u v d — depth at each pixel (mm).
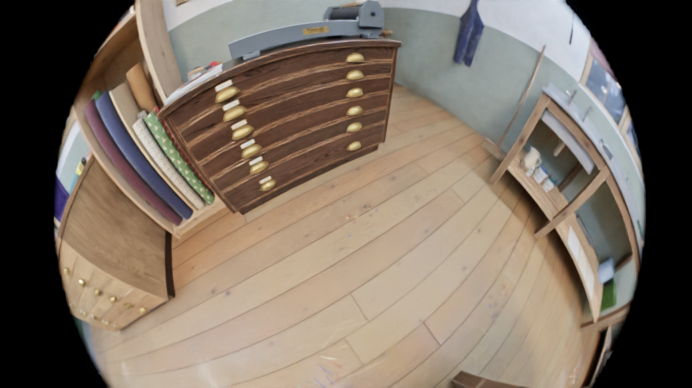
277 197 1065
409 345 631
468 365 531
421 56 1588
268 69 489
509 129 1189
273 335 652
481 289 738
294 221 974
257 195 915
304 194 1074
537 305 610
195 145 511
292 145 824
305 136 828
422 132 1456
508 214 985
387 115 1015
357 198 1055
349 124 922
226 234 923
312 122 789
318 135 868
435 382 513
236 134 593
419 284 783
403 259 854
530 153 898
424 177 1151
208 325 629
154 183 573
